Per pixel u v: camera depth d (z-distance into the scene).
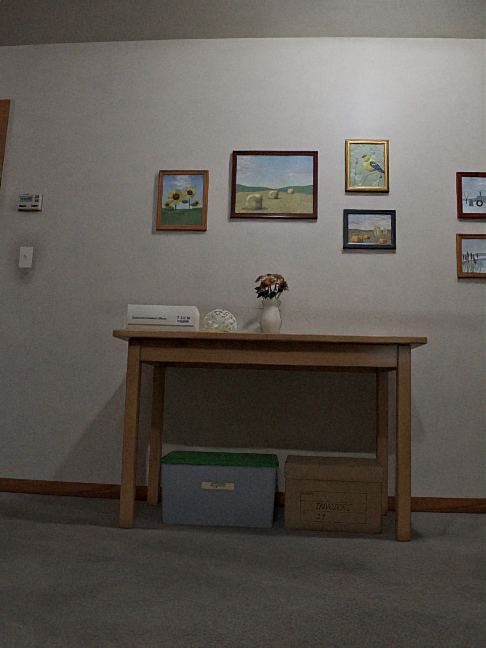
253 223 2.777
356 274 2.708
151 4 2.668
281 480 2.602
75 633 1.137
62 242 2.834
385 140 2.768
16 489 2.669
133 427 2.113
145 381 2.709
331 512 2.132
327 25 2.789
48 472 2.682
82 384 2.728
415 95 2.810
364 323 2.673
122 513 2.072
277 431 2.634
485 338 2.624
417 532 2.135
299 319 2.697
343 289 2.702
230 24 2.808
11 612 1.227
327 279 2.714
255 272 2.743
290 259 2.740
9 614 1.214
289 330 2.694
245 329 2.709
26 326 2.787
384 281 2.694
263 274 2.739
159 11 2.719
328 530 2.124
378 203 2.747
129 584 1.458
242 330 2.709
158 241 2.799
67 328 2.771
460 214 2.695
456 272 2.675
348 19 2.735
